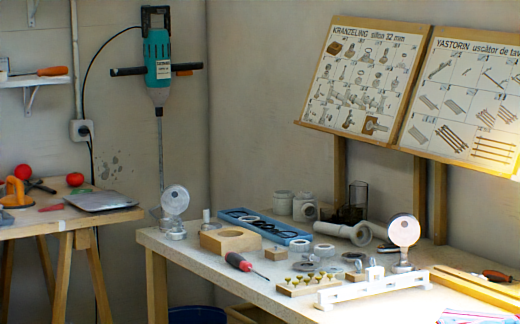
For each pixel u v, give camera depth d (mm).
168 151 4176
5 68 3779
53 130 3945
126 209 3481
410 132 2994
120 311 4192
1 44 3804
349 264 2954
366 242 3127
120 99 4048
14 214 3445
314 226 3251
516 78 2730
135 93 4072
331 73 3351
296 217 3386
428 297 2686
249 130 3983
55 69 3740
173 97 4148
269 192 3917
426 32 3048
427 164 3161
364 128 3156
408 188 3248
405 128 3015
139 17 4029
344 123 3237
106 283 4145
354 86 3244
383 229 3163
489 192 2956
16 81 3654
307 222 3372
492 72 2803
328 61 3379
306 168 3696
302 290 2710
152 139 4136
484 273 2801
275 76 3791
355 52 3282
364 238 3130
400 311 2593
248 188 4039
